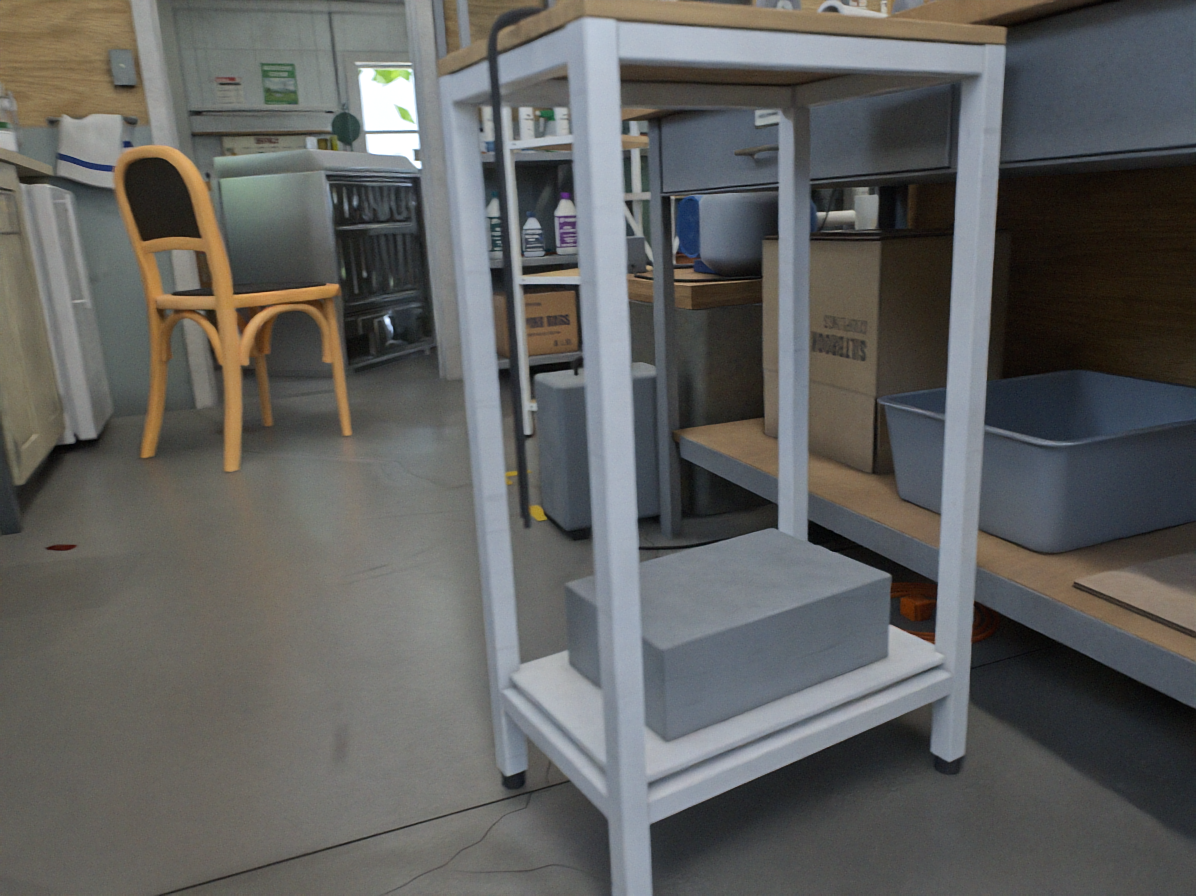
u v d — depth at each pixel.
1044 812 0.994
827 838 0.971
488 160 3.334
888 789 1.046
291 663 1.422
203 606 1.656
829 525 1.378
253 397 3.706
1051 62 0.880
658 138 1.670
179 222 2.541
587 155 0.683
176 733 1.239
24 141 3.142
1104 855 0.925
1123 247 1.498
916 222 1.936
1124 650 0.925
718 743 0.888
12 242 2.484
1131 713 1.172
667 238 1.764
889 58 0.809
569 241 3.571
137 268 3.350
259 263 4.064
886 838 0.966
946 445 0.983
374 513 2.139
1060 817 0.985
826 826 0.989
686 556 1.095
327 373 4.114
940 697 1.025
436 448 2.722
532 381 3.747
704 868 0.936
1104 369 1.562
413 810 1.052
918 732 1.154
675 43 0.698
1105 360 1.558
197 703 1.316
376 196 4.180
